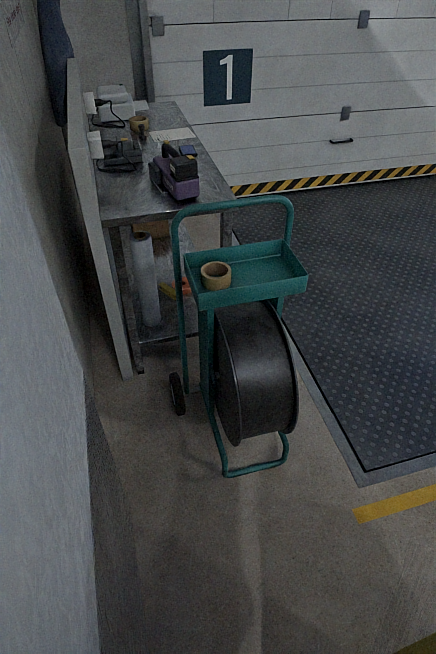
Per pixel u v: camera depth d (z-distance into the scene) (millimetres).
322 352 2265
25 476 466
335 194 3572
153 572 1492
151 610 1407
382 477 1753
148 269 1843
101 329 2384
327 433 1907
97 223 1510
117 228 1566
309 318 2457
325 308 2521
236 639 1348
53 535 530
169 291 2230
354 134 3355
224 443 1869
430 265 2843
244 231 3136
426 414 1980
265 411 1407
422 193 3604
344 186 3683
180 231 2722
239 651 1325
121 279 1724
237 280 1412
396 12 2813
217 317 1438
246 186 3420
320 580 1475
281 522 1622
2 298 504
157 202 1600
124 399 2038
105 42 2575
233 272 1443
